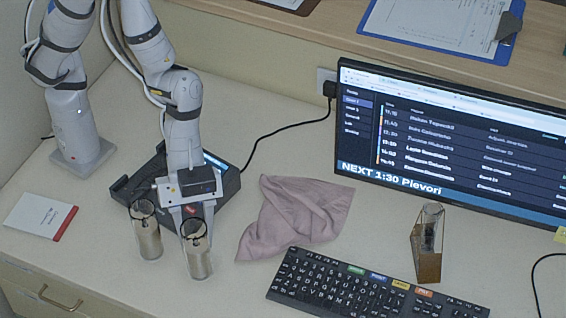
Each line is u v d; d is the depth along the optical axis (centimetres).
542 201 165.0
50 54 166.5
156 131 206.6
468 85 169.8
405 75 155.8
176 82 159.6
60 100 183.1
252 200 191.3
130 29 151.3
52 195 193.6
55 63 169.0
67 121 186.9
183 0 188.2
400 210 188.3
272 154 200.6
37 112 200.3
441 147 164.6
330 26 178.6
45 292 192.7
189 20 209.9
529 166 159.6
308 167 197.6
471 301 171.9
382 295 171.0
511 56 171.0
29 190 194.8
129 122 208.9
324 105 210.3
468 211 187.6
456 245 181.5
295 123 207.3
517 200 167.4
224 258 180.7
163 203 168.0
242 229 185.9
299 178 195.0
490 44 172.9
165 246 183.2
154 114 210.6
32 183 196.2
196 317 171.0
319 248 181.9
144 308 172.7
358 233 184.4
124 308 175.5
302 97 211.8
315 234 184.2
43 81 175.7
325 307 170.0
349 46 176.4
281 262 179.7
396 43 174.5
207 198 170.3
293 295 172.1
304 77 206.4
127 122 209.0
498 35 173.5
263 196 192.0
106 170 198.4
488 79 166.7
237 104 212.3
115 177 196.9
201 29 210.4
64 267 180.0
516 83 165.6
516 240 181.9
